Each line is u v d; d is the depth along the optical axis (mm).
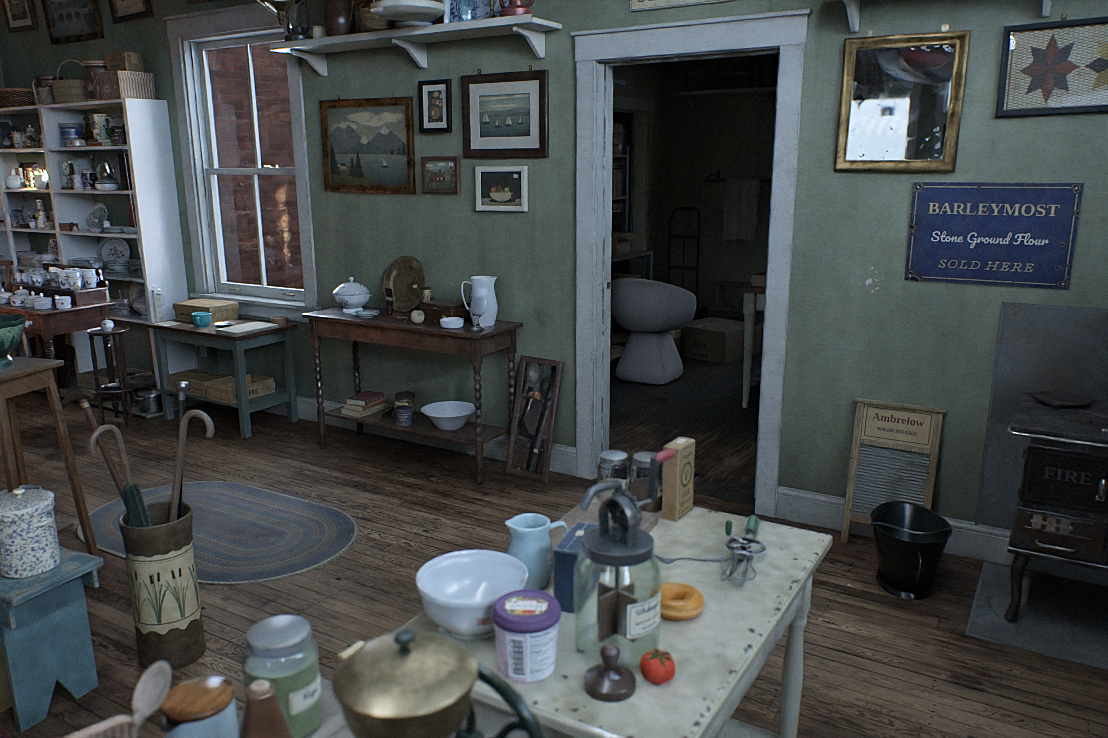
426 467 4568
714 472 4456
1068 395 3099
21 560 2400
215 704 1081
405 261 4735
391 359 4955
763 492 3887
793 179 3529
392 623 3022
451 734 816
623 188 7011
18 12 6128
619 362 6310
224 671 2744
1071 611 3057
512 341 4379
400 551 3582
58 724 2491
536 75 4051
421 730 788
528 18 3716
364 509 4020
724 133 8081
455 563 1618
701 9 3602
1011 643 2858
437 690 795
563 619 1574
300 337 5321
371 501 4115
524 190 4205
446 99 4339
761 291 5354
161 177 5551
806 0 3378
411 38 4175
